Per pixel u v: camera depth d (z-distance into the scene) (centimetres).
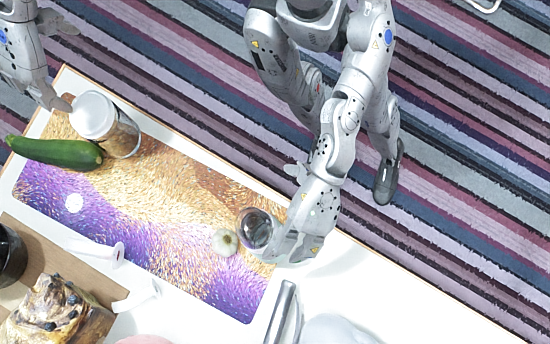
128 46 199.7
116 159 115.5
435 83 198.6
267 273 112.0
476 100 197.7
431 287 112.1
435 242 189.3
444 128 195.9
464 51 200.6
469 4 202.2
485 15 203.0
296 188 191.8
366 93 94.9
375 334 110.5
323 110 94.0
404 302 111.6
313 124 170.7
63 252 112.1
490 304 186.0
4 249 111.2
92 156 110.5
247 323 110.3
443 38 201.4
